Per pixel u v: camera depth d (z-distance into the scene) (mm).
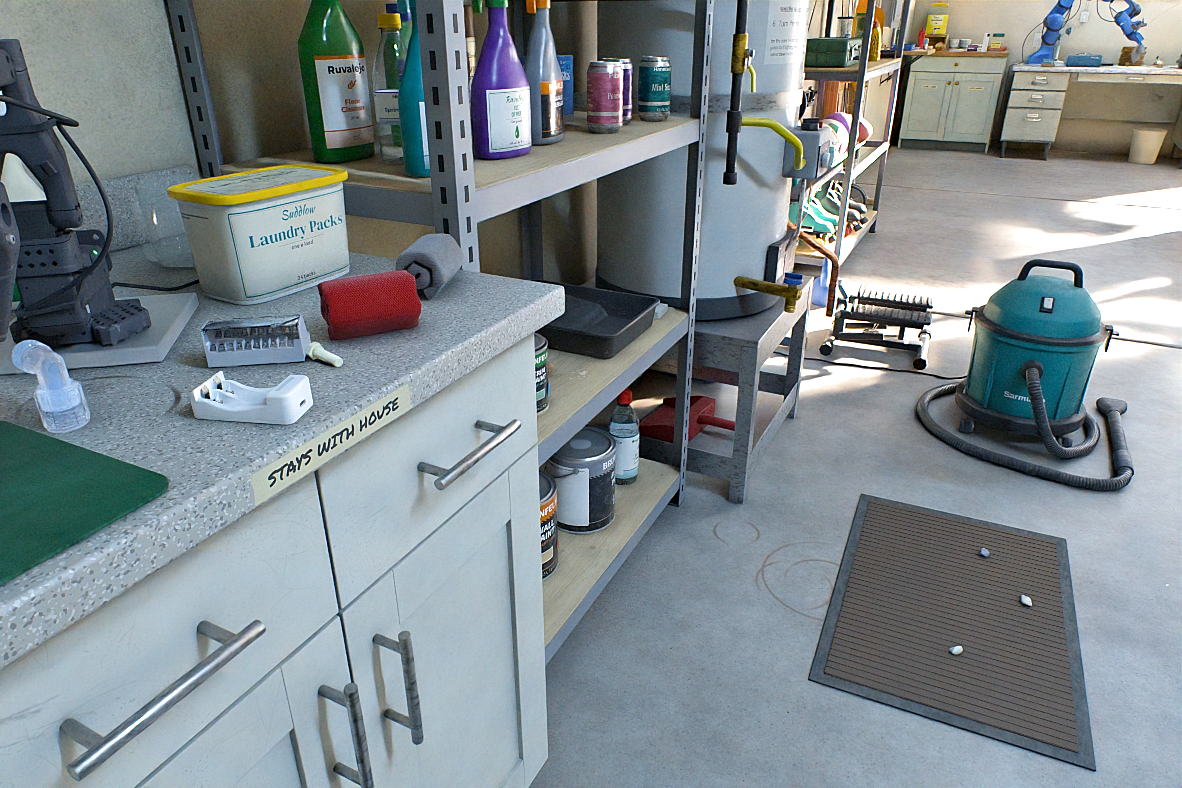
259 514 605
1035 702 1456
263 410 592
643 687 1503
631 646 1601
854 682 1503
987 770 1335
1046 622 1648
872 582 1767
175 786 583
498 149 1177
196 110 1099
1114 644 1601
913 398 2632
